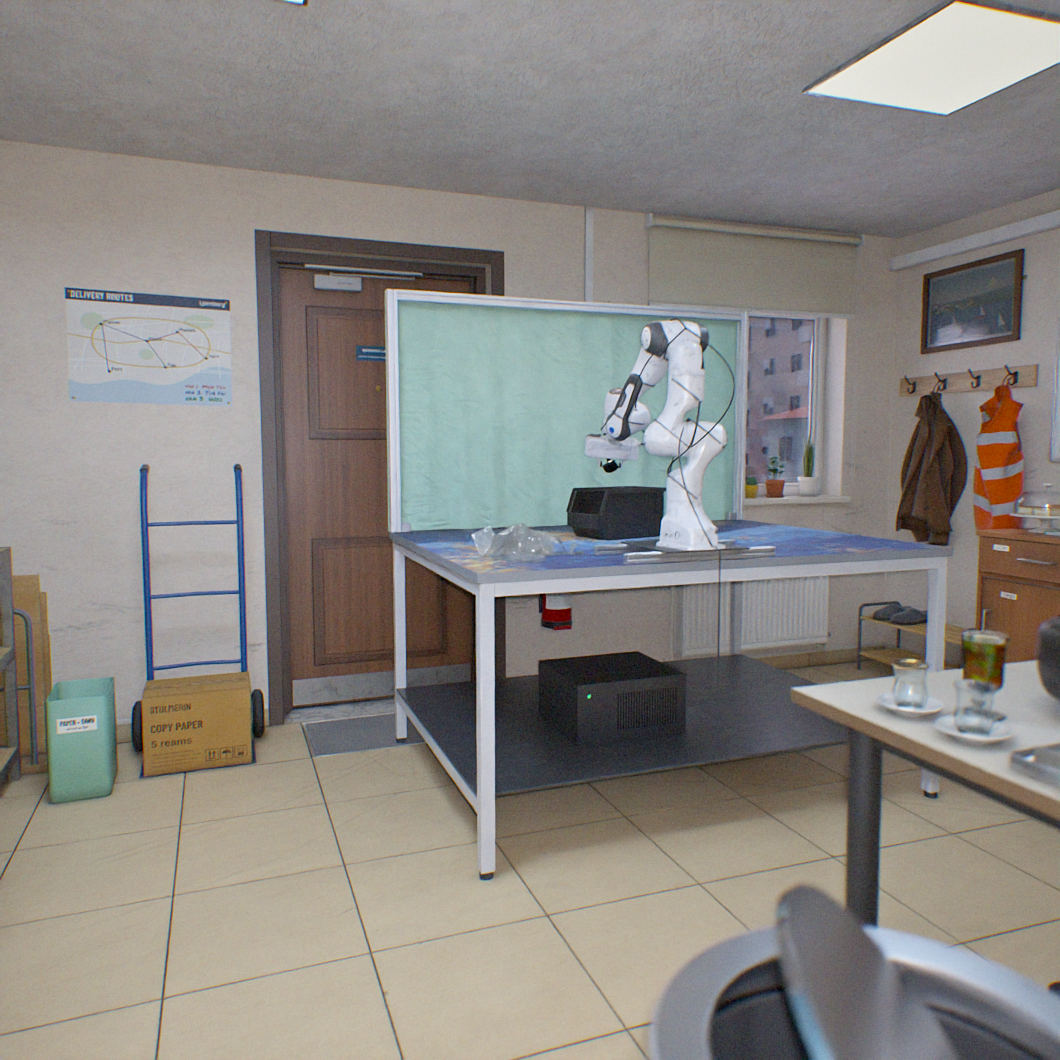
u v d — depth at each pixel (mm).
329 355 3889
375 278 3938
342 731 3658
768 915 2227
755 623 4440
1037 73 2633
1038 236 3942
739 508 4013
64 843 2652
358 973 1985
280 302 3779
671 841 2636
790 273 4476
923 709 1537
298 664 3956
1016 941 2125
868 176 3637
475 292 4057
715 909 2254
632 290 4187
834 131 3121
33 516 3364
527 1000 1887
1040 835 2698
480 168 3506
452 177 3622
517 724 3029
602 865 2485
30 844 2644
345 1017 1835
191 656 3608
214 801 2945
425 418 3501
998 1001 741
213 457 3574
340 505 3965
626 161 3425
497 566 2444
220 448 3581
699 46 2459
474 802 2441
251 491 3638
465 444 3567
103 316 3392
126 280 3411
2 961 2051
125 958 2054
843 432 4702
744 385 3969
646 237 4190
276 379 3750
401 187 3757
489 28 2351
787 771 3206
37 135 3179
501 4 2227
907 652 4666
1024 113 2982
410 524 3517
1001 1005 739
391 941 2110
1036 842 2651
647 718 2877
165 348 3477
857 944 744
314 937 2130
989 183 3756
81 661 3464
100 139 3210
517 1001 1883
